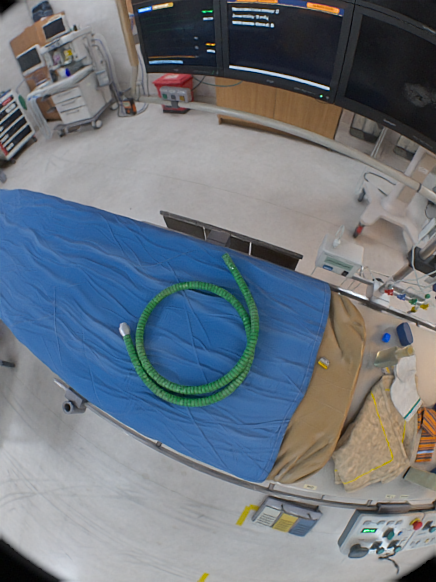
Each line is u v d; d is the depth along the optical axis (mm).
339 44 444
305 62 556
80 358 464
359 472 376
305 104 1738
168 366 459
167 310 510
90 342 480
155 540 795
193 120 2367
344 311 506
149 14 550
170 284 534
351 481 369
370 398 466
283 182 1869
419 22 240
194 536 824
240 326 490
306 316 495
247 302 492
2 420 1057
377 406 457
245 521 874
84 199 1893
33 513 745
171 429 402
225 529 850
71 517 801
